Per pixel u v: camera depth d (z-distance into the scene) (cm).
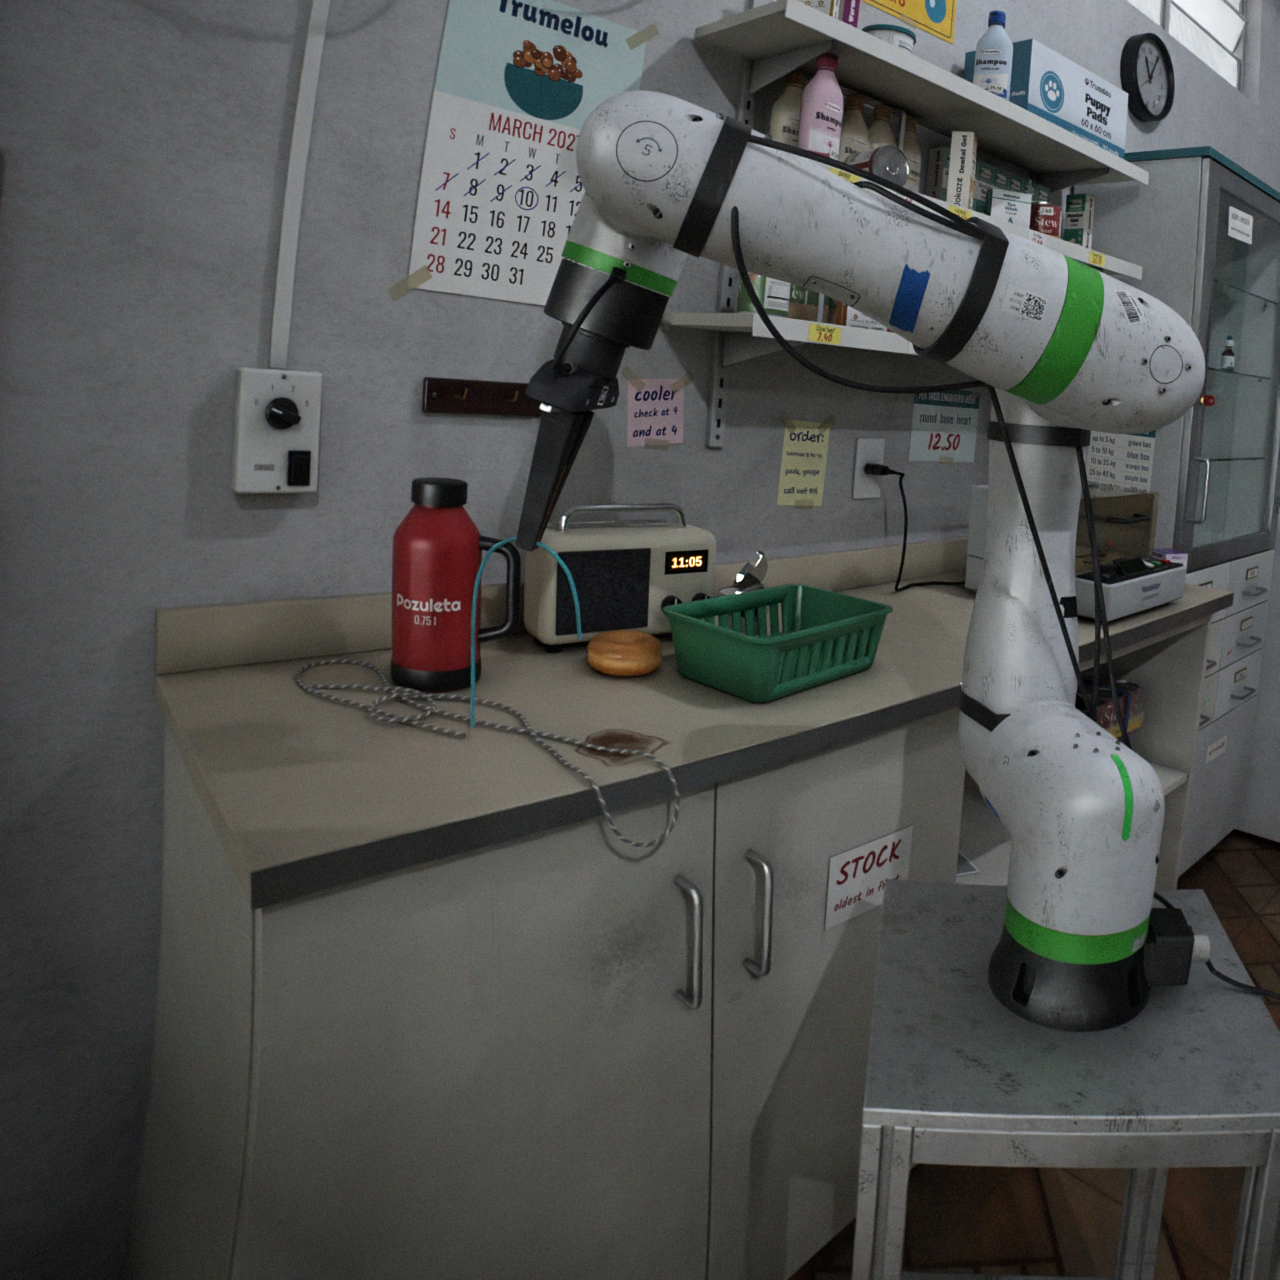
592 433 128.8
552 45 118.7
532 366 120.8
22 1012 78.4
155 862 85.4
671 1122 85.8
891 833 112.4
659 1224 84.7
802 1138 101.6
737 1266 93.7
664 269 77.2
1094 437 215.7
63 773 79.5
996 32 166.5
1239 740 243.3
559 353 70.3
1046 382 74.2
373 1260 63.0
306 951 58.8
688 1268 87.9
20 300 75.7
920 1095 63.9
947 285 69.9
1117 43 237.8
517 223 117.3
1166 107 253.0
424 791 70.1
